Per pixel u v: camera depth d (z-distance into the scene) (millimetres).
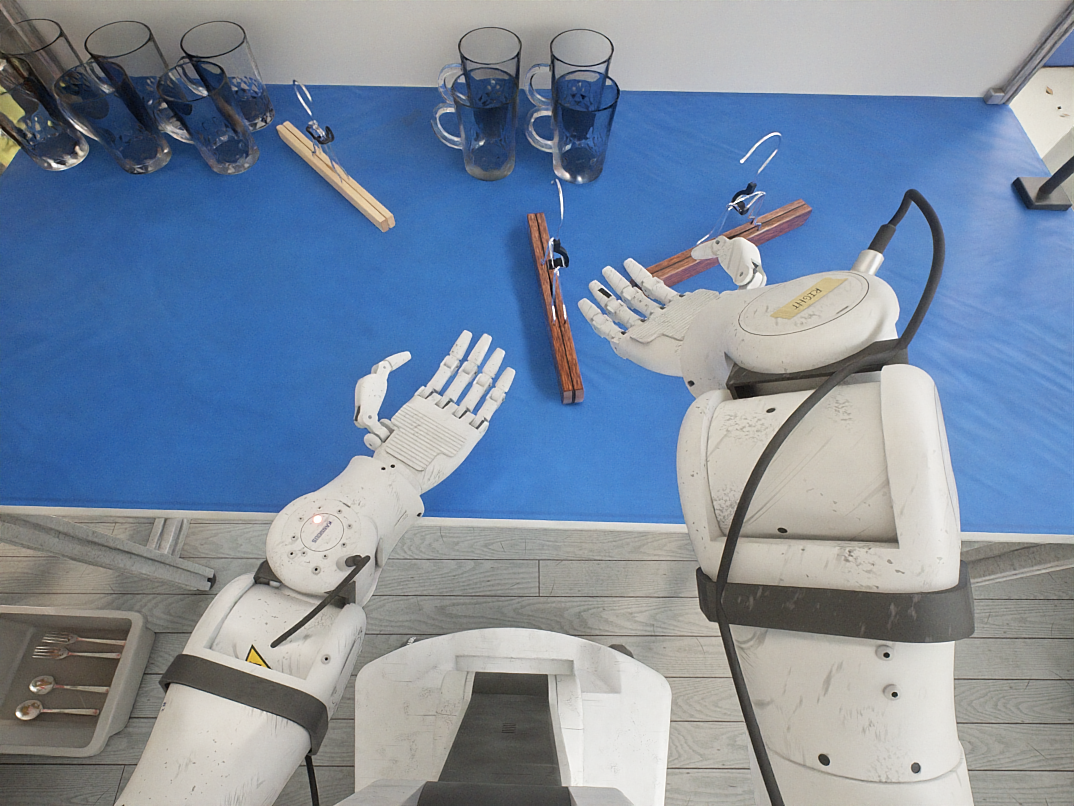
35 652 1268
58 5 841
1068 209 809
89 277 746
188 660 325
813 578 203
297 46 886
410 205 810
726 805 1140
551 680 772
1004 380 673
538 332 705
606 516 593
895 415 190
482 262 760
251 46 888
